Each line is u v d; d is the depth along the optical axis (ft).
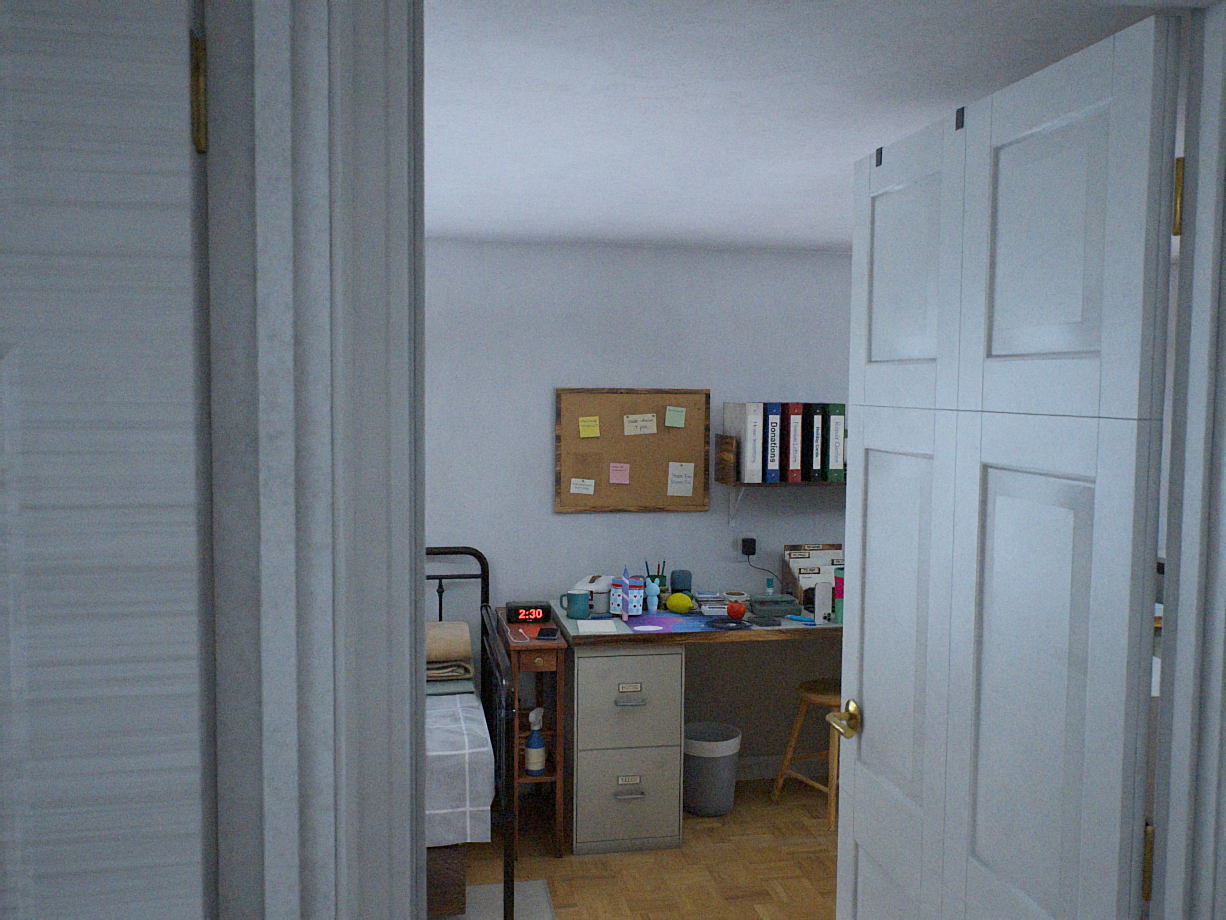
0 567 2.867
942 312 5.835
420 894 3.641
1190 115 4.175
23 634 2.876
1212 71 4.010
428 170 9.192
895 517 6.415
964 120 5.599
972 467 5.532
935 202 5.943
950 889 5.775
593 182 9.668
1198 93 4.133
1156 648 13.477
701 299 14.188
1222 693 4.029
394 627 3.427
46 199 2.811
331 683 3.180
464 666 12.245
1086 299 4.616
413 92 3.458
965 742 5.611
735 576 14.536
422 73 3.458
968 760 5.582
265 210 3.021
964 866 5.626
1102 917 4.509
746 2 5.082
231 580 3.109
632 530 14.237
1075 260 4.681
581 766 12.254
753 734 14.738
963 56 5.880
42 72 2.789
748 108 7.029
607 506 14.107
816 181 9.520
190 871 3.006
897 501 6.388
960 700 5.660
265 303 3.038
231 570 3.107
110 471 2.890
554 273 13.819
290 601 3.107
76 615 2.897
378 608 3.412
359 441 3.351
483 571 13.707
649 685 12.331
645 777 12.399
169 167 2.869
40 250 2.817
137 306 2.876
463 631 12.516
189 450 2.929
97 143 2.828
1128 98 4.329
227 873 3.164
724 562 14.494
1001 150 5.302
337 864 3.236
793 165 8.837
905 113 7.119
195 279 2.951
